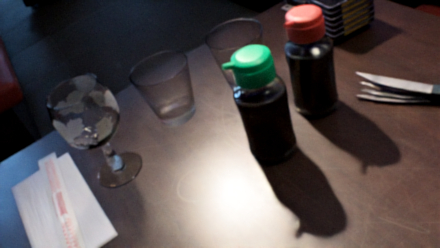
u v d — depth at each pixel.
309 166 0.492
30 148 0.667
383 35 0.660
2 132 1.634
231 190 0.494
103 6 3.210
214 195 0.495
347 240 0.406
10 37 3.268
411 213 0.409
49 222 0.526
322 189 0.462
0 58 1.776
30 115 2.102
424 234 0.388
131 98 0.703
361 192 0.445
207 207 0.483
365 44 0.653
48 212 0.540
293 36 0.483
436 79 0.550
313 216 0.438
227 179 0.509
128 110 0.677
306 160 0.500
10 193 0.591
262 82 0.434
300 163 0.499
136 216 0.499
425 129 0.488
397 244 0.388
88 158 0.608
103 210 0.520
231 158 0.535
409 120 0.506
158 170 0.552
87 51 2.646
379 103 0.543
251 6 2.475
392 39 0.646
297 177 0.484
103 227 0.498
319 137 0.524
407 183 0.438
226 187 0.500
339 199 0.446
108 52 2.552
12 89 1.569
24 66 2.739
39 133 2.017
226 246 0.436
